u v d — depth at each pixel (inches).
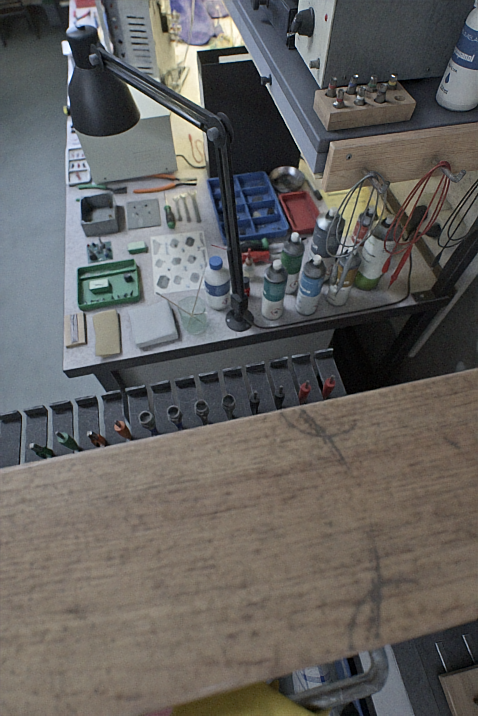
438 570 10.11
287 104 24.48
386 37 20.51
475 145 21.84
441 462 11.57
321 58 21.32
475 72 19.88
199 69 37.09
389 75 22.21
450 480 11.30
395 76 20.62
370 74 21.97
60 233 87.61
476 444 11.85
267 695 11.36
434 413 12.38
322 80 21.78
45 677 9.02
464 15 20.29
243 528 10.67
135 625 9.54
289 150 44.93
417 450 11.76
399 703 19.70
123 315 36.46
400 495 11.09
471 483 11.25
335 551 10.36
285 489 11.19
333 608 9.70
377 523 10.71
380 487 11.21
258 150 44.08
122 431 14.80
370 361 65.76
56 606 9.75
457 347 43.09
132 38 45.41
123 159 44.33
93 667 9.12
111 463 11.61
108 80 29.78
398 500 11.02
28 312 76.07
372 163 21.37
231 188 24.45
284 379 17.17
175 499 11.07
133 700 8.81
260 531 10.62
